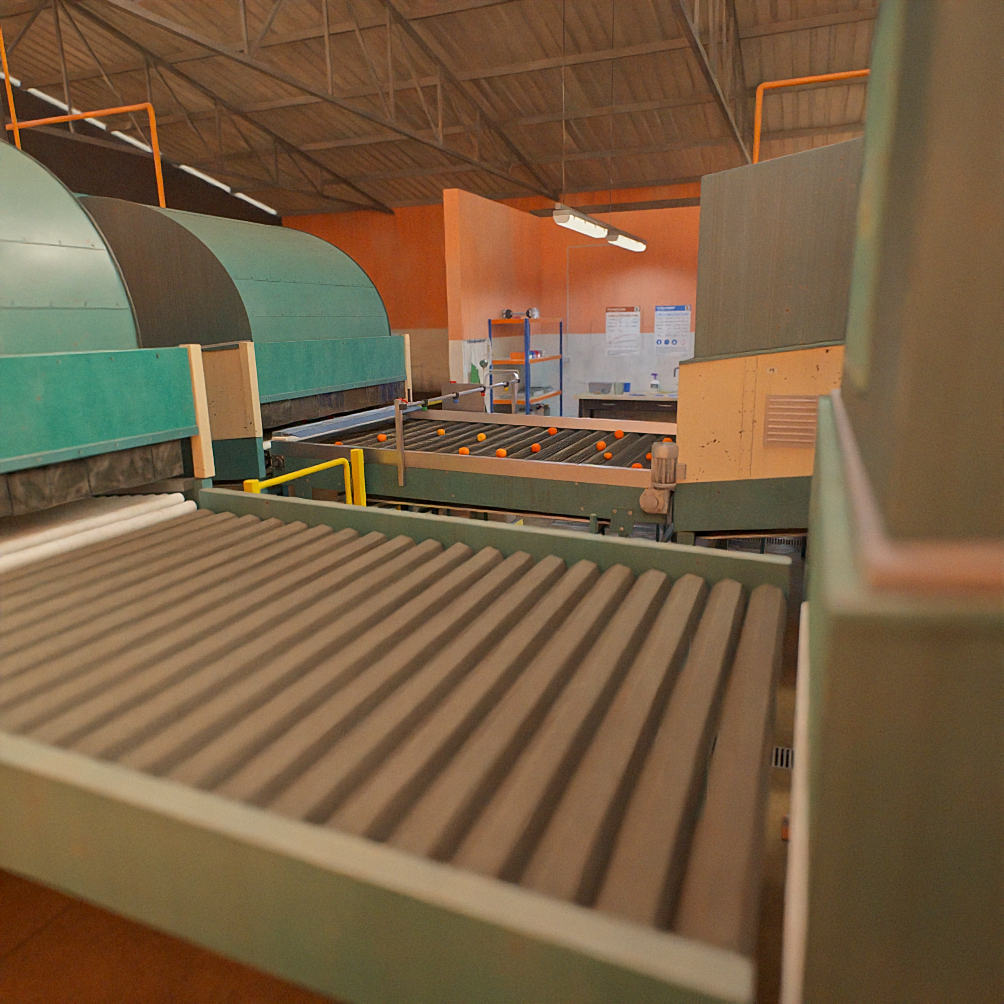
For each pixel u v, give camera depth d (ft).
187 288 15.027
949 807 2.239
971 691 2.143
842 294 10.746
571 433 18.172
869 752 2.289
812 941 2.501
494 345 26.891
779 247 10.910
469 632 6.682
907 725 2.230
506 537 9.069
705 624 7.014
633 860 3.930
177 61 39.644
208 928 3.992
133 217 15.125
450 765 4.853
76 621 6.922
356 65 39.777
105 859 4.193
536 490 13.152
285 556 8.652
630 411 30.817
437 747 4.980
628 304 29.876
